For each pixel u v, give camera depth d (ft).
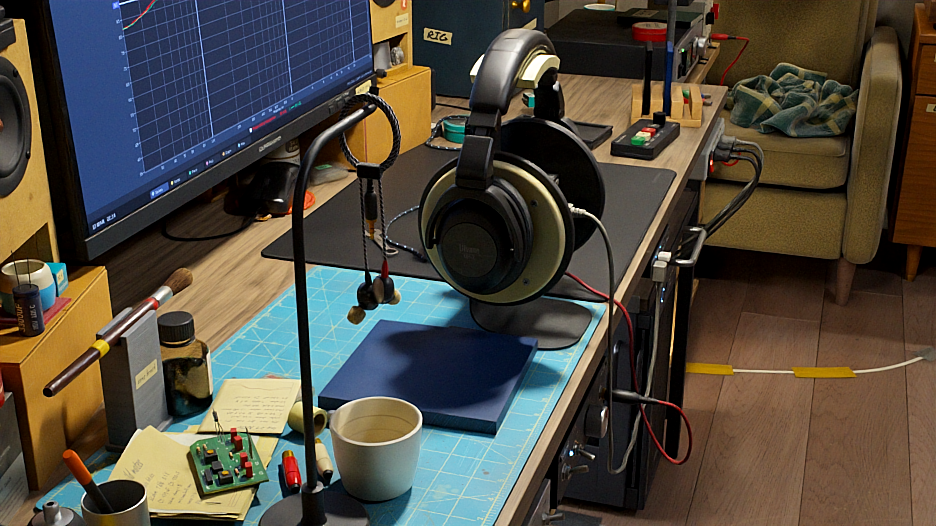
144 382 2.900
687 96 6.110
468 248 3.131
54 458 2.864
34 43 3.606
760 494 7.046
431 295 3.818
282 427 2.963
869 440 7.632
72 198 3.024
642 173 5.013
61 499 2.733
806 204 9.211
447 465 2.870
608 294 3.828
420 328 3.494
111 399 2.868
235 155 3.770
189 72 3.475
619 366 6.443
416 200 4.679
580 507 6.908
